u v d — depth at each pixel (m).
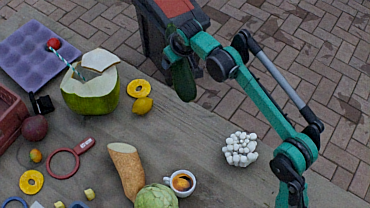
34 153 1.001
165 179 0.968
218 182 1.021
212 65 0.657
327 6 2.825
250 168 1.050
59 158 1.041
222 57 0.646
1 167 1.009
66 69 1.243
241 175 1.036
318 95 2.274
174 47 0.774
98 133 1.099
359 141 2.084
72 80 1.025
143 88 1.197
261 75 2.353
